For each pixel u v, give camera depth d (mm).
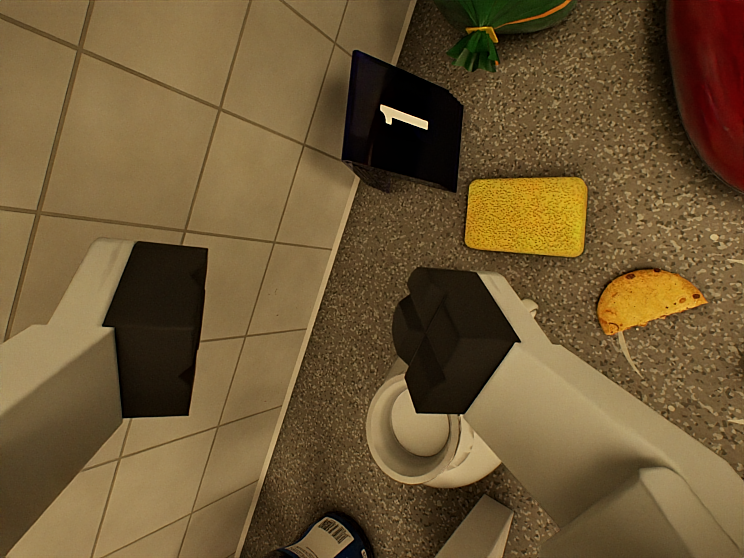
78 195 262
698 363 284
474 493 362
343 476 443
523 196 338
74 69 241
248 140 347
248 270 391
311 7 356
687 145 302
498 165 383
